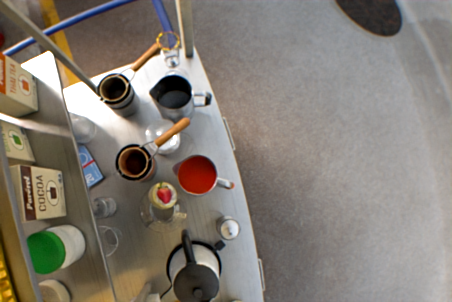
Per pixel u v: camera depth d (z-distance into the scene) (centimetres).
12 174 47.1
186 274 66.5
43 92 62.4
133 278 94.2
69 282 64.7
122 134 90.7
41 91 62.5
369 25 107.2
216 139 81.5
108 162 93.1
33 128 64.0
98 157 94.0
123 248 94.3
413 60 97.7
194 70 80.8
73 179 62.0
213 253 81.4
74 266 63.9
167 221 83.3
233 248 83.0
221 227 73.3
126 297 95.6
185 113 74.0
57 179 60.0
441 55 84.2
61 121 61.6
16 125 61.5
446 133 95.2
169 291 90.7
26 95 58.0
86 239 62.3
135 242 92.8
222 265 84.5
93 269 62.5
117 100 76.5
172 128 70.5
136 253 93.1
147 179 84.0
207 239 85.4
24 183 47.7
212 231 84.7
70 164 61.9
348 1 109.1
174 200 77.1
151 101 86.5
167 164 87.1
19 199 47.1
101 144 93.2
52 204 57.0
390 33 101.3
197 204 85.4
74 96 94.5
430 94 96.6
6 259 35.8
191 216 86.4
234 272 83.5
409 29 92.9
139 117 88.3
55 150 62.7
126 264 94.5
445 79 87.3
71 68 69.2
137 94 87.7
